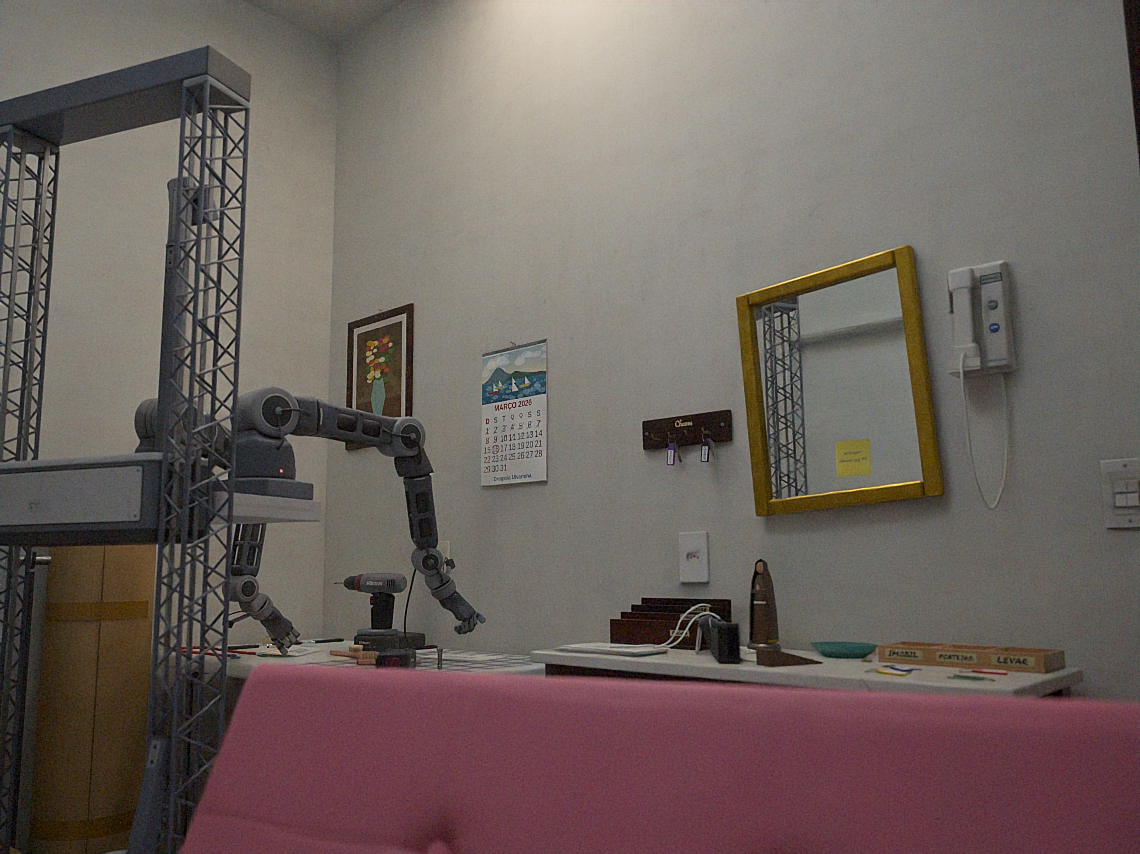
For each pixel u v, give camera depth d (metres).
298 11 3.373
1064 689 1.600
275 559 3.175
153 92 1.808
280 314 3.288
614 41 2.581
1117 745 0.682
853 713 0.762
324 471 3.352
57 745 2.405
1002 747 0.708
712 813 0.753
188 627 1.690
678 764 0.787
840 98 2.082
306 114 3.456
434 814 0.841
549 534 2.565
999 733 0.714
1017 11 1.833
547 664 2.028
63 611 2.454
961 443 1.825
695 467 2.253
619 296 2.475
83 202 2.834
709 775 0.772
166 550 2.907
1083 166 1.722
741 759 0.771
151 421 2.109
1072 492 1.681
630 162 2.496
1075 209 1.724
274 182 3.326
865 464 1.940
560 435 2.574
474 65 3.001
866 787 0.724
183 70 1.765
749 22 2.273
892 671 1.543
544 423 2.609
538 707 0.865
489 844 0.805
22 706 2.341
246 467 1.975
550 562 2.552
